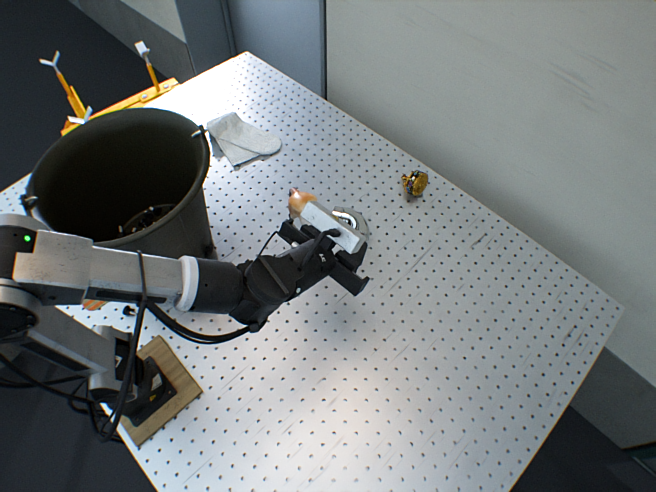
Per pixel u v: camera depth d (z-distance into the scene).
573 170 0.832
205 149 0.663
